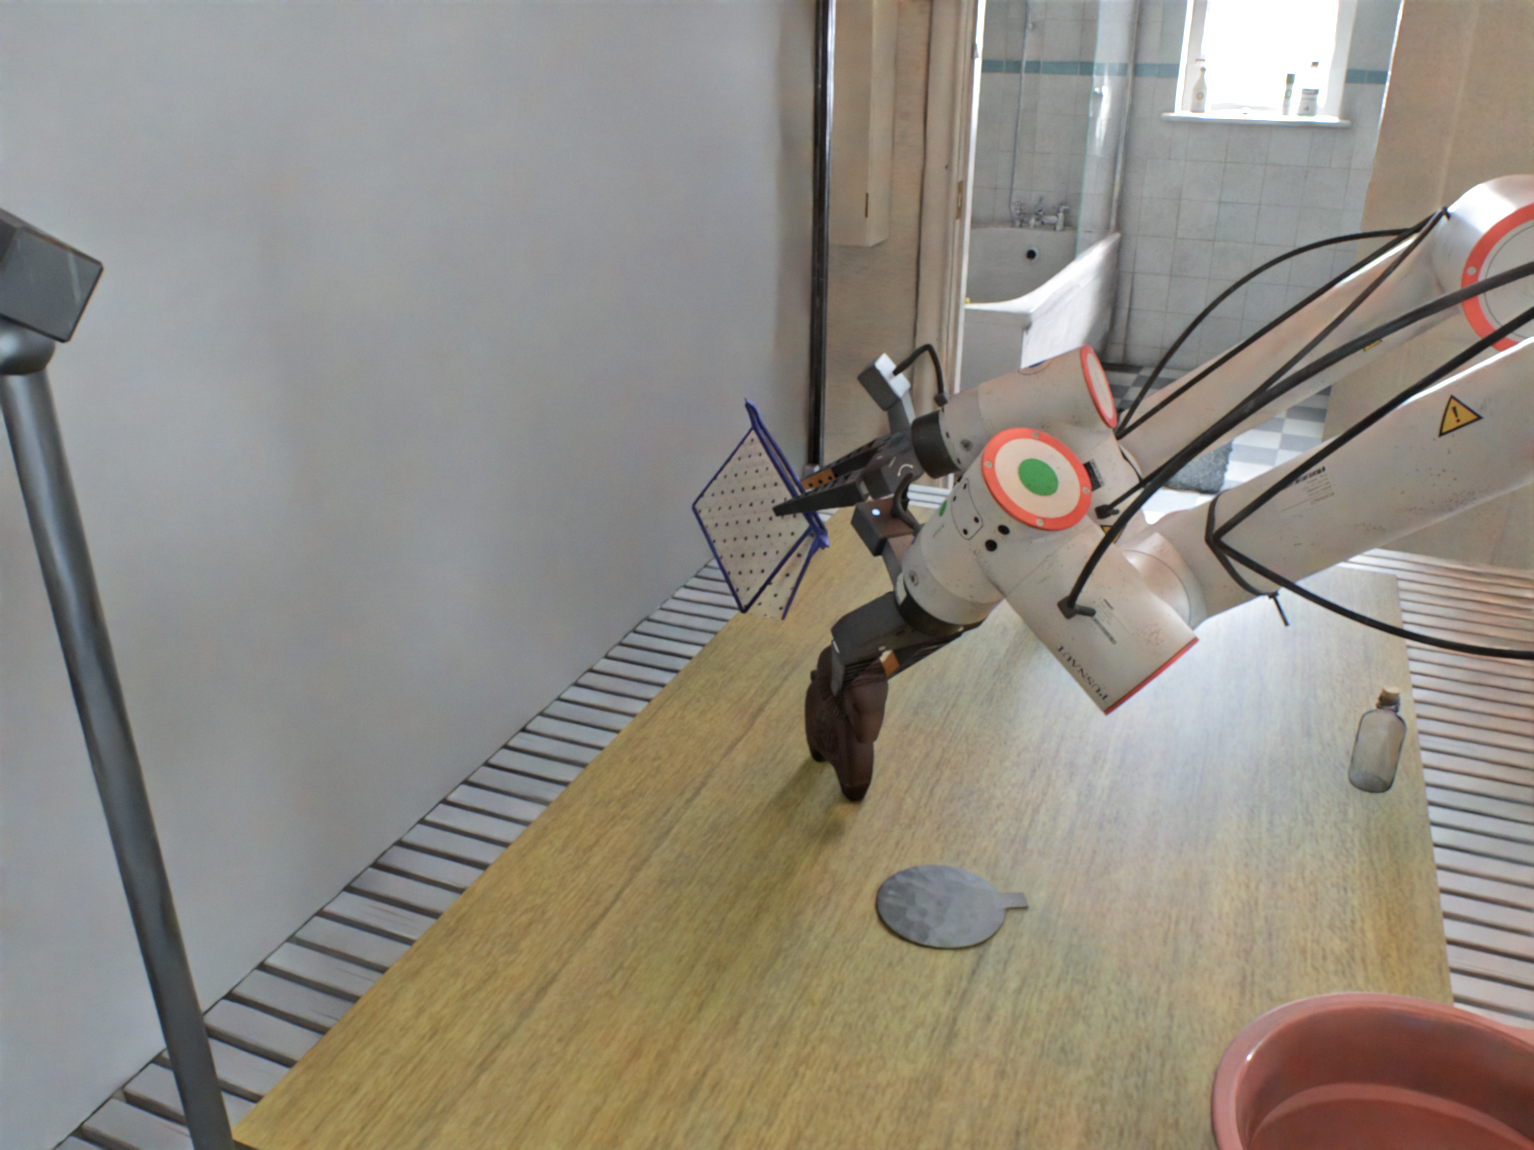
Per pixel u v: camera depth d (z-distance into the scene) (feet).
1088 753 3.958
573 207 3.884
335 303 2.961
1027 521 2.626
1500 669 4.482
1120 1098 2.690
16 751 2.339
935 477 3.907
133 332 2.439
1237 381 3.759
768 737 4.042
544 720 4.148
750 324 5.363
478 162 3.393
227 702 2.837
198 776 2.788
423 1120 2.631
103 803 1.702
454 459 3.511
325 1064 2.771
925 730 4.084
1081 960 3.088
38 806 2.404
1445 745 4.012
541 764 3.905
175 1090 2.706
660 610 4.914
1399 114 7.272
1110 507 3.624
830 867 3.427
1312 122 15.365
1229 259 16.458
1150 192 16.549
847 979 3.027
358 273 3.019
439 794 3.706
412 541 3.390
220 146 2.564
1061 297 13.826
